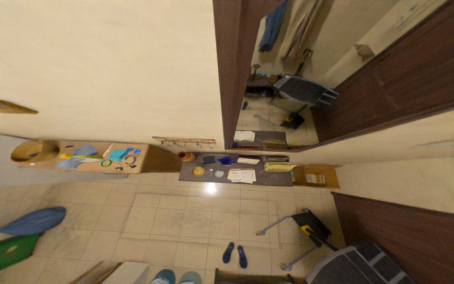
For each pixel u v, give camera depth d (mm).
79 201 1573
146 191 1614
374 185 1129
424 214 837
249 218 1471
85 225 1463
